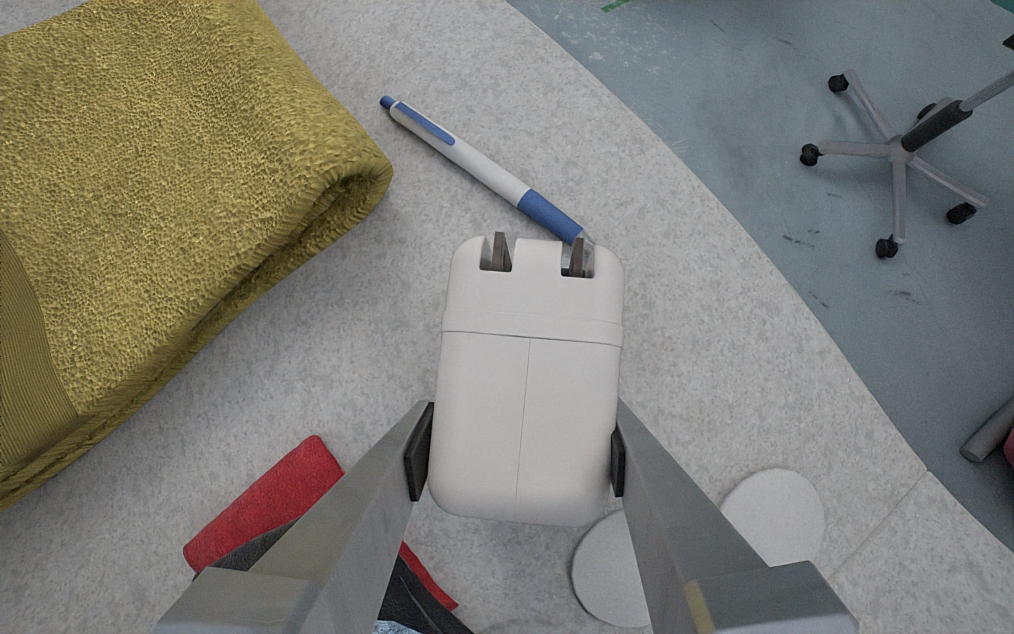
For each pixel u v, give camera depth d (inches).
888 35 49.95
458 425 4.48
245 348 8.64
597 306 4.65
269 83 7.80
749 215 45.49
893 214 41.48
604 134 9.19
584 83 9.47
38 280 7.86
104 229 8.02
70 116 8.69
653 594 2.92
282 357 8.57
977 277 42.90
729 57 49.61
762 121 47.68
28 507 8.14
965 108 34.48
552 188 9.00
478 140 9.28
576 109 9.34
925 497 7.41
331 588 2.42
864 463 7.62
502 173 8.66
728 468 7.80
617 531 7.47
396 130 9.43
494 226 8.89
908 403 40.61
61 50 8.99
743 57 49.58
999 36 49.13
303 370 8.50
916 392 40.78
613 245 8.72
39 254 7.99
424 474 4.65
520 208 8.66
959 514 7.32
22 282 7.87
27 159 8.50
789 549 7.18
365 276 8.81
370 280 8.79
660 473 3.56
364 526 3.09
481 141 9.27
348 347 8.55
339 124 7.69
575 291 4.69
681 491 3.26
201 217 7.74
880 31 50.12
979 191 44.98
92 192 8.24
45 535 8.00
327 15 10.29
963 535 7.24
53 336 7.46
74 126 8.63
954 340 41.63
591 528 7.56
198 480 8.12
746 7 51.31
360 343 8.56
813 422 7.86
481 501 4.36
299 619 1.97
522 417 4.46
